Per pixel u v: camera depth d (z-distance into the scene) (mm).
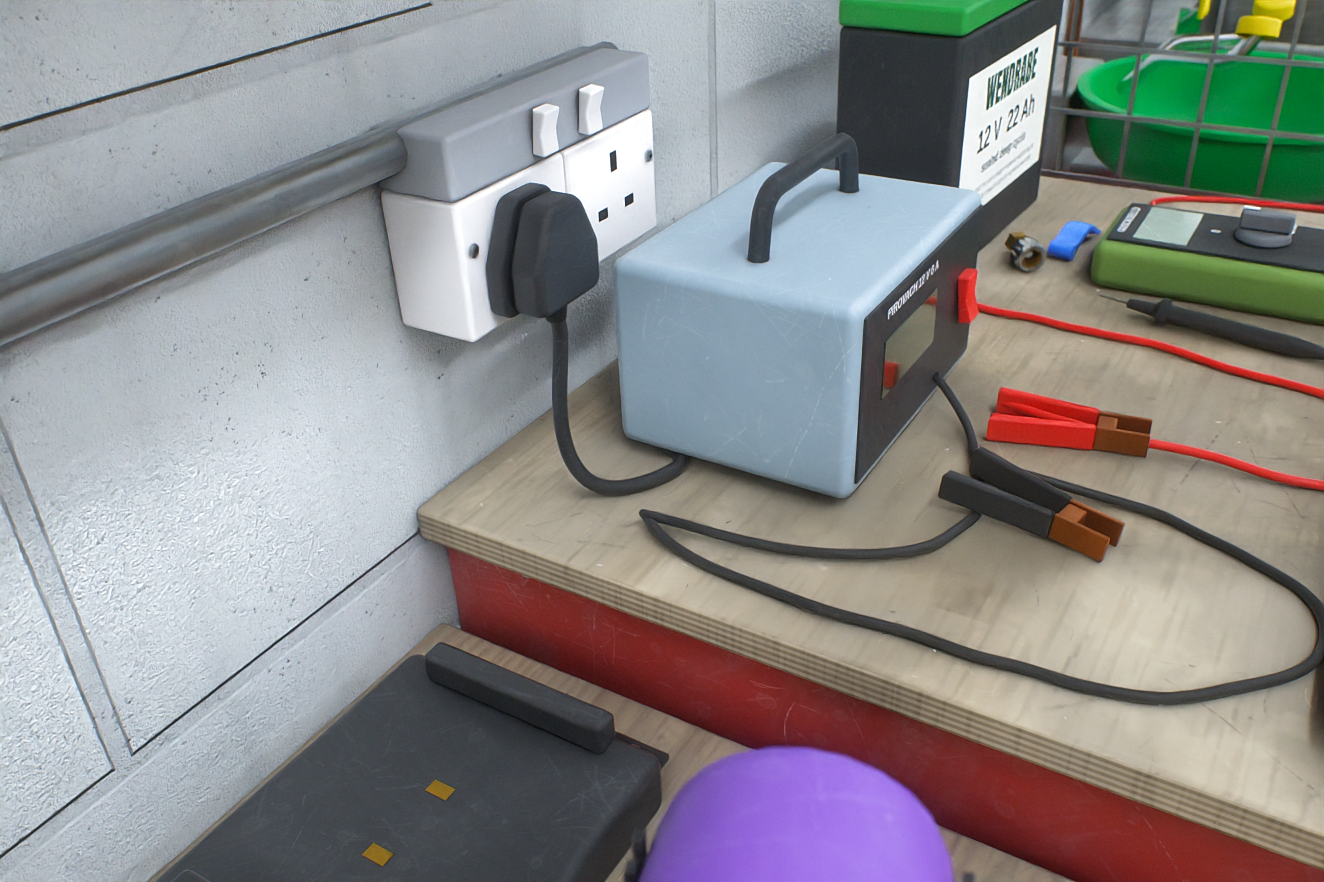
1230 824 374
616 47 550
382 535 518
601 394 613
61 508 377
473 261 461
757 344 489
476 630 576
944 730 422
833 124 839
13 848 393
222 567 442
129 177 369
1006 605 454
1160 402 583
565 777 440
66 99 345
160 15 364
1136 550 481
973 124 677
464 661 476
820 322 468
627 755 448
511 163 466
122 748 422
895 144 680
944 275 541
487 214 461
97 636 401
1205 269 662
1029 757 406
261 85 404
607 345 644
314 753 456
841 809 193
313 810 431
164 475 409
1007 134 734
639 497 529
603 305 631
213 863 412
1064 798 426
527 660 541
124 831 432
